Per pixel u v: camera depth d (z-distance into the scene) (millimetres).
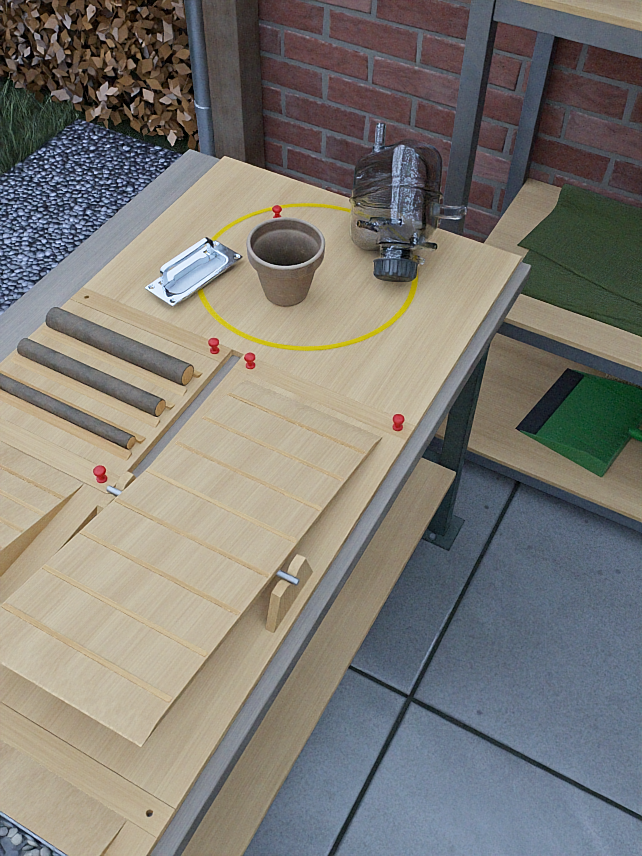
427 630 1795
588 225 1814
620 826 1559
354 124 2086
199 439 1119
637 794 1594
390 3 1833
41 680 846
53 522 1083
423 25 1830
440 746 1646
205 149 2250
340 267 1391
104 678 847
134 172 2800
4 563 1030
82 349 1269
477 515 1974
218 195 1507
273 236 1320
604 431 1998
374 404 1210
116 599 918
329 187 2257
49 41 2924
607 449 1965
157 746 910
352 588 1575
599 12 1204
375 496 1127
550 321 1652
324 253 1283
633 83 1700
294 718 1423
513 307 1676
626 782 1607
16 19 2871
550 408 2037
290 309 1329
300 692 1451
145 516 1009
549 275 1725
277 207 1434
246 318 1315
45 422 1184
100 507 1033
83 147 2885
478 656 1761
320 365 1256
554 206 1876
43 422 1184
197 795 891
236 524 1016
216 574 957
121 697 834
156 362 1218
